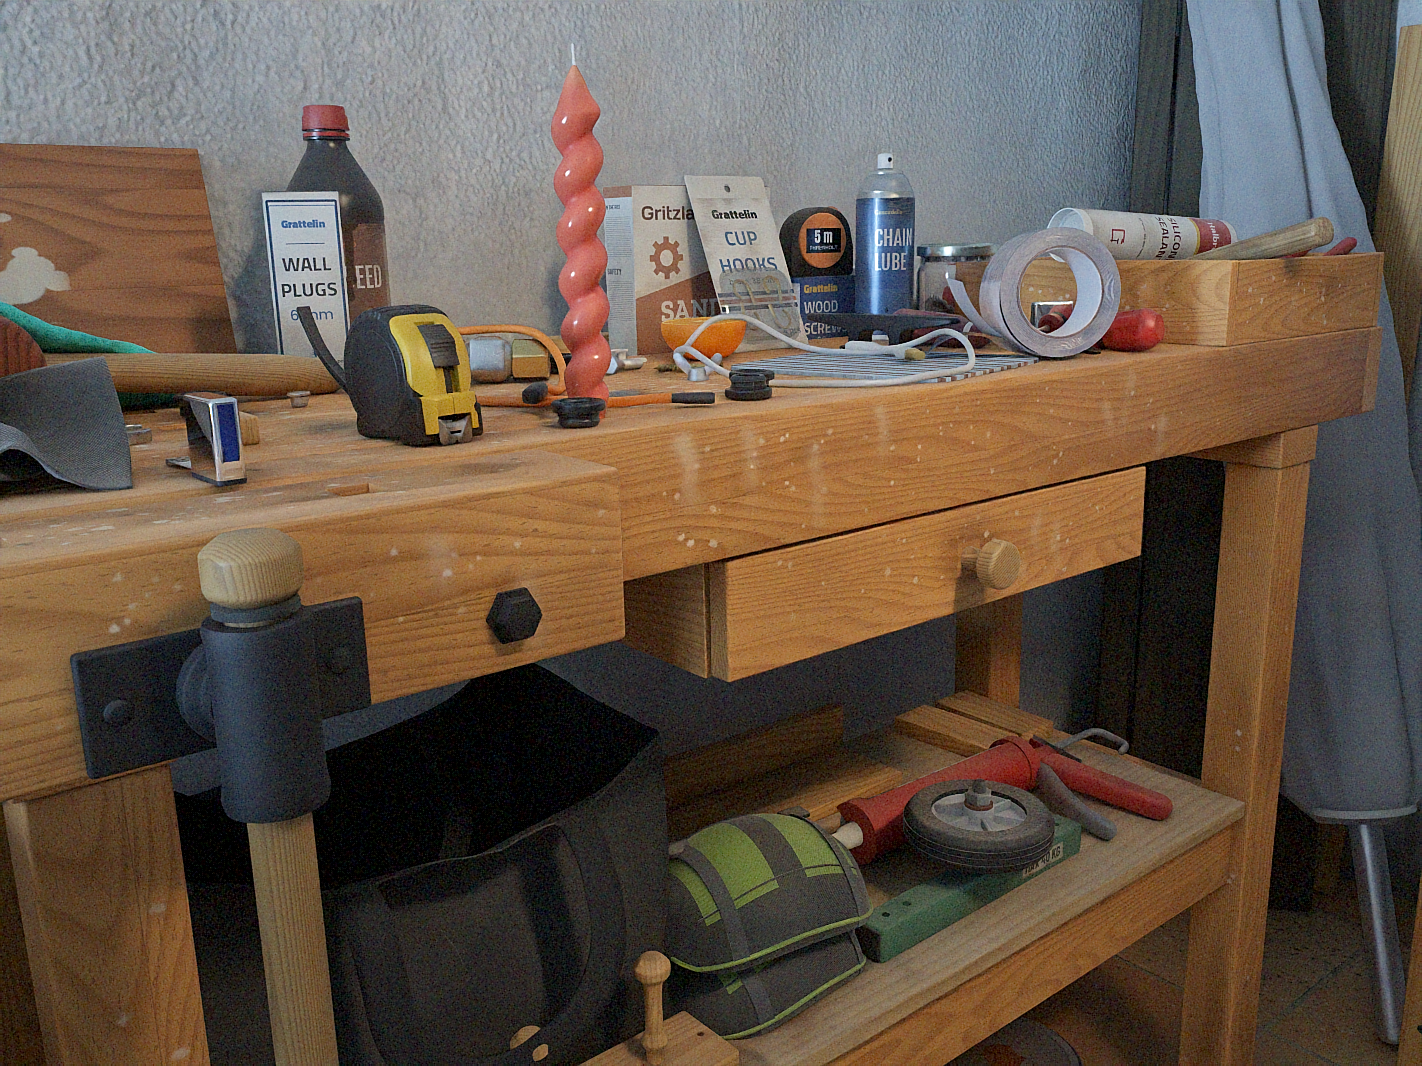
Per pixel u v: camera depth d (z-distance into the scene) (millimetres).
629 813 855
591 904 765
